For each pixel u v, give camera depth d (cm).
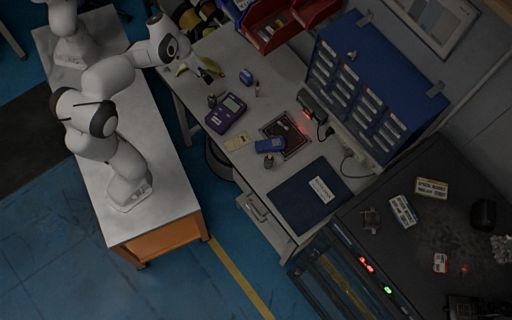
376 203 143.9
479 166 158.3
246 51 212.4
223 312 260.0
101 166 208.0
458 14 126.5
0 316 254.8
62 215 274.7
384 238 140.4
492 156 150.0
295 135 198.9
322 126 201.2
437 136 152.4
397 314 144.0
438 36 137.3
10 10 321.0
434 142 151.7
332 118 185.1
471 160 159.9
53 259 266.0
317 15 159.5
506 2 80.0
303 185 190.2
